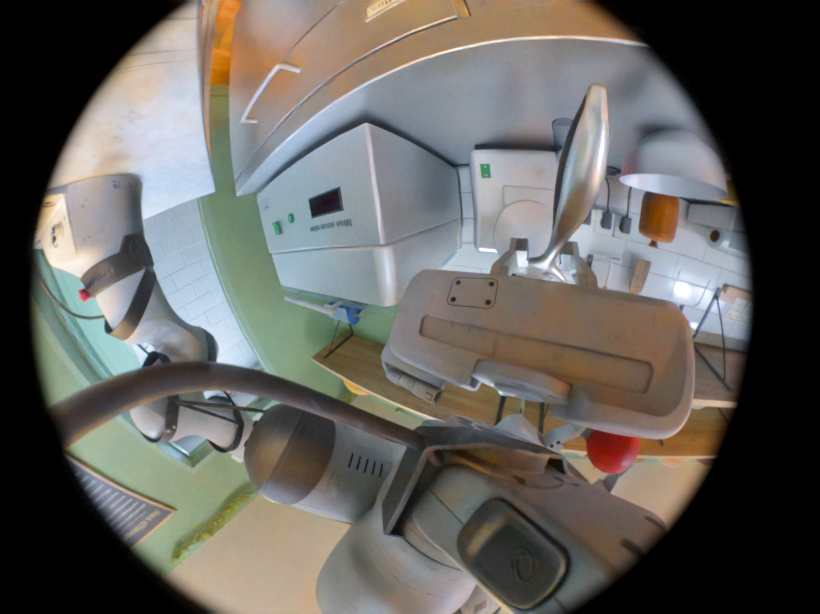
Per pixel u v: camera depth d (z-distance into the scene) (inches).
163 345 6.44
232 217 28.18
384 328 47.16
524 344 3.21
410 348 4.67
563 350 2.61
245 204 29.85
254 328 36.92
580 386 1.99
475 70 3.18
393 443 5.81
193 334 8.50
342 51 3.48
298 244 14.56
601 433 2.54
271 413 4.38
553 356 2.70
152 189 4.65
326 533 24.60
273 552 15.26
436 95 5.31
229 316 73.34
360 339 53.55
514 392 2.94
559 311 2.93
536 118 5.51
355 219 10.33
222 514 18.45
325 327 56.61
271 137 8.02
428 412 30.65
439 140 11.74
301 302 15.57
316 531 24.71
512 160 10.90
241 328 36.77
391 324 45.11
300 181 11.21
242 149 10.40
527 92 3.62
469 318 4.20
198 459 20.21
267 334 40.08
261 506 28.09
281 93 5.89
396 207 10.55
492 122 7.43
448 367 3.86
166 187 5.68
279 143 7.94
